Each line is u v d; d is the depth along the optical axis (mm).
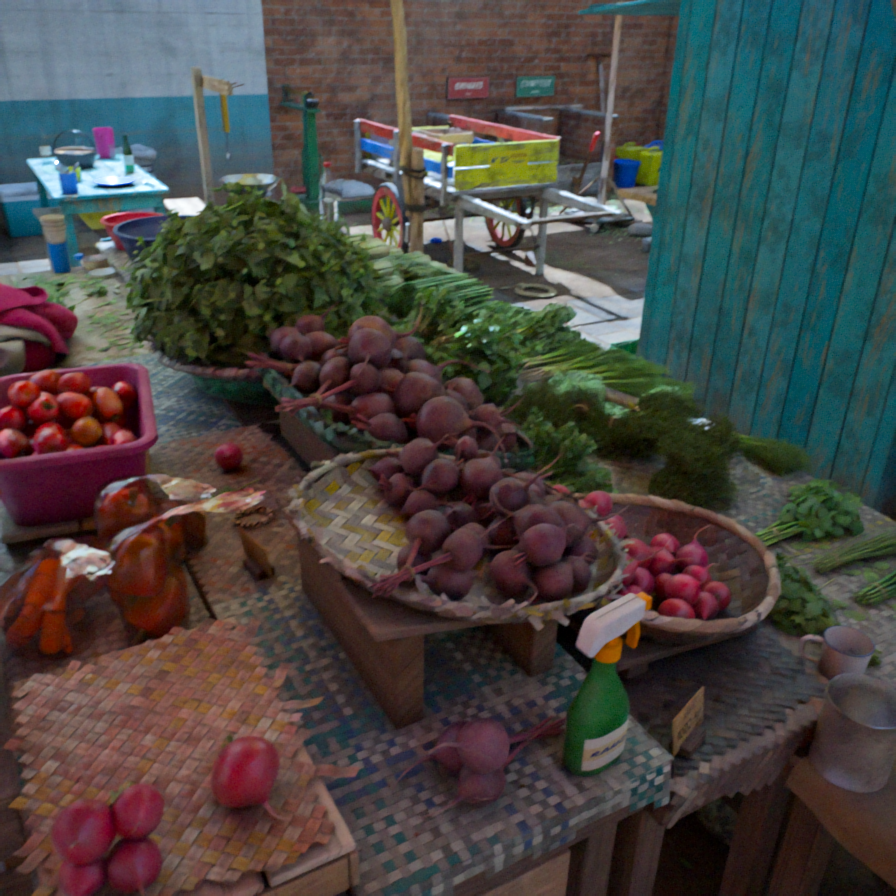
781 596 1402
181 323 1817
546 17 8581
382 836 943
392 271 2912
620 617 943
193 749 956
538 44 8659
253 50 7371
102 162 5541
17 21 6477
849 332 2963
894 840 1067
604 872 1173
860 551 1575
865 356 2929
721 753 1136
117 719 991
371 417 1493
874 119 2723
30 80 6670
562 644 1324
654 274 3752
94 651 1205
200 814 878
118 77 6956
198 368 1850
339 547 1144
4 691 1216
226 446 1665
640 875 1229
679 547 1485
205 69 7248
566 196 5520
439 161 5852
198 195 7636
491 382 2066
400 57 3171
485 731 957
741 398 3463
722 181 3314
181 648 1103
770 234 3169
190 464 1700
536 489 1294
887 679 1299
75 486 1390
